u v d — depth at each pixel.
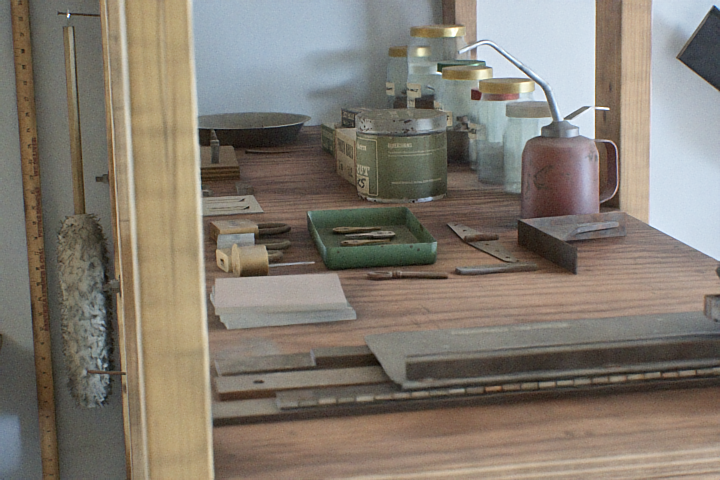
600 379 1.051
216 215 1.752
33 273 2.504
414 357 1.091
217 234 1.597
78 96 2.483
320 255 1.525
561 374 1.046
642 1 1.693
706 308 1.136
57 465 2.570
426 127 1.794
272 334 1.231
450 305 1.311
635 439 0.960
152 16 0.839
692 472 0.951
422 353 1.095
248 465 0.930
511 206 1.766
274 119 2.448
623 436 0.967
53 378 2.565
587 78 2.631
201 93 2.518
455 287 1.376
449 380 1.034
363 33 2.547
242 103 2.533
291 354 1.148
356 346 1.142
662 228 2.709
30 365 2.554
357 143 1.832
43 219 2.511
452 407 1.033
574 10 2.604
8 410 2.562
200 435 0.890
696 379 1.062
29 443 2.579
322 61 2.544
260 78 2.531
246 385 1.072
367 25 2.546
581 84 2.631
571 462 0.935
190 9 0.843
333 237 1.607
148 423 0.883
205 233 1.650
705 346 1.071
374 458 0.937
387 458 0.937
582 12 2.607
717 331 1.135
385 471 0.915
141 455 1.690
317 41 2.536
